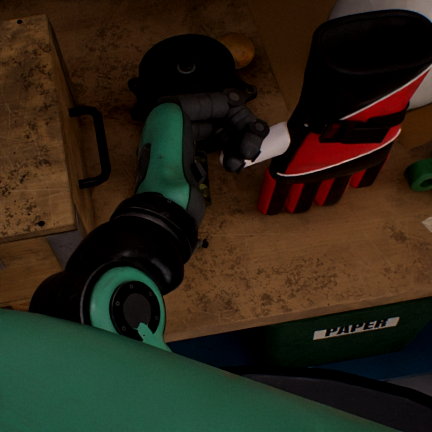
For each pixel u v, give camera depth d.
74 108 0.839
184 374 0.071
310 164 0.738
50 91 0.766
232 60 0.857
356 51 0.673
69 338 0.073
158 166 0.569
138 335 0.473
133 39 1.028
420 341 1.488
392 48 0.673
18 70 0.784
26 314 0.078
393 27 0.652
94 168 0.934
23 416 0.065
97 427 0.064
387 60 0.686
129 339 0.079
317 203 0.862
